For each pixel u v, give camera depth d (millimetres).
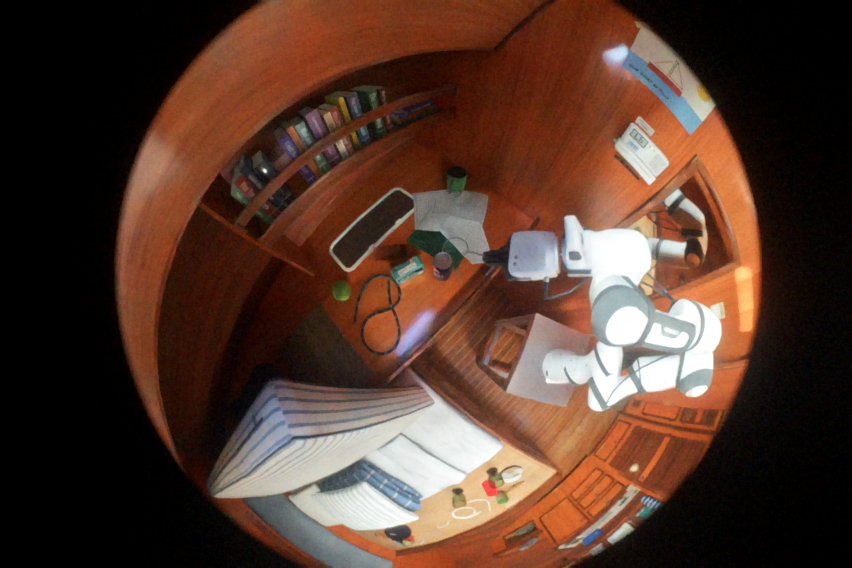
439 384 863
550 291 932
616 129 203
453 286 613
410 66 424
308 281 617
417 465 584
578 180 407
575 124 285
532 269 321
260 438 106
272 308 578
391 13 54
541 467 622
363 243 658
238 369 468
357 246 655
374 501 344
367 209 712
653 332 134
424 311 588
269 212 349
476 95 417
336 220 699
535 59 199
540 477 585
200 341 276
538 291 1037
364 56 112
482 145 591
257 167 245
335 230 684
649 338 139
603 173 322
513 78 290
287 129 244
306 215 619
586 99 205
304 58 60
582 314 803
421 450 618
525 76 263
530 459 661
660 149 129
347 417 238
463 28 123
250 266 481
